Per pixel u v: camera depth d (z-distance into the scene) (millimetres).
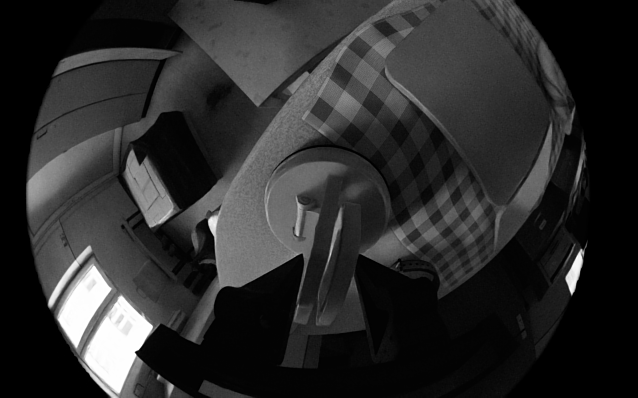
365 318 82
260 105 282
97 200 1056
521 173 67
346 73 113
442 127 95
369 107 124
